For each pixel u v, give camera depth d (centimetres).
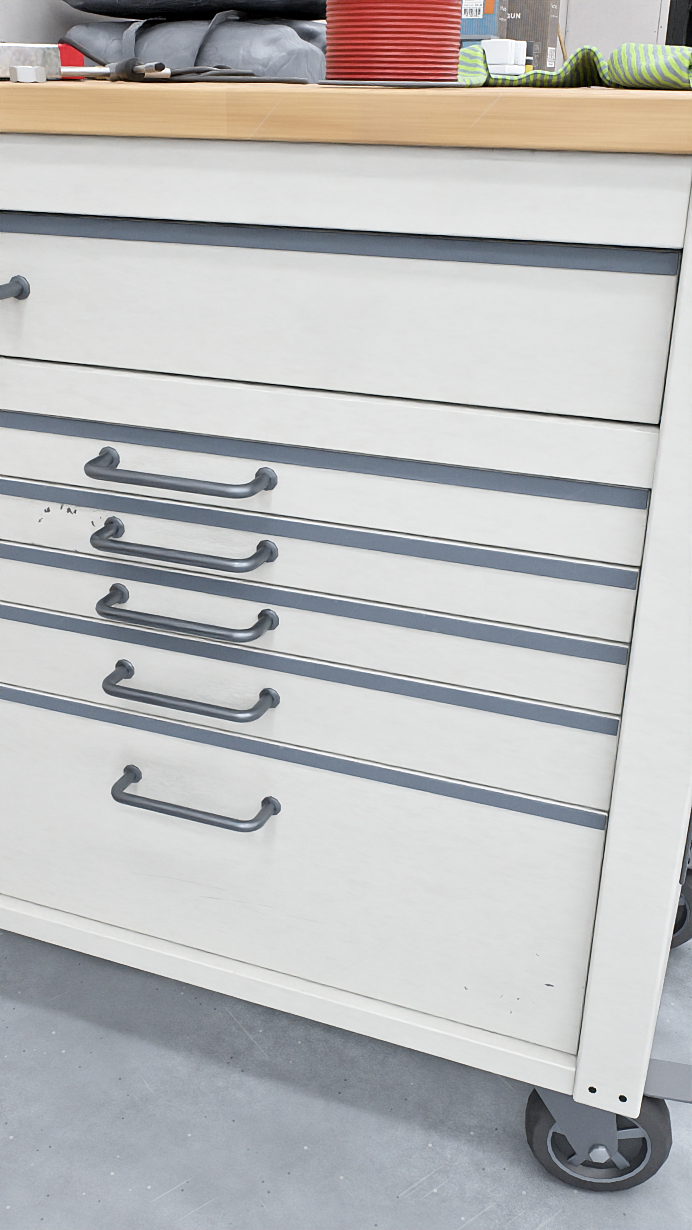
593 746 82.9
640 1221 102.0
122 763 99.9
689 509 72.0
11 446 91.0
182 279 80.3
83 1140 109.0
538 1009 94.1
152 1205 102.8
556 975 92.1
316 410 79.6
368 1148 108.6
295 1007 102.3
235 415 82.0
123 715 97.5
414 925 95.3
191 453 85.4
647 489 74.4
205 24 215.4
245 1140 109.2
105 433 87.2
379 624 85.4
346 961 99.6
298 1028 122.2
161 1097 113.7
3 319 86.7
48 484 91.3
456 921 93.6
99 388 85.1
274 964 102.8
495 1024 96.3
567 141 65.8
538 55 391.2
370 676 87.2
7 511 93.7
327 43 76.1
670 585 74.4
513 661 82.6
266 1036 121.1
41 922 110.0
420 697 86.3
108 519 90.1
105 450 87.7
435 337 75.4
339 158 71.8
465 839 90.1
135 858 103.9
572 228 68.5
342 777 92.0
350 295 76.4
